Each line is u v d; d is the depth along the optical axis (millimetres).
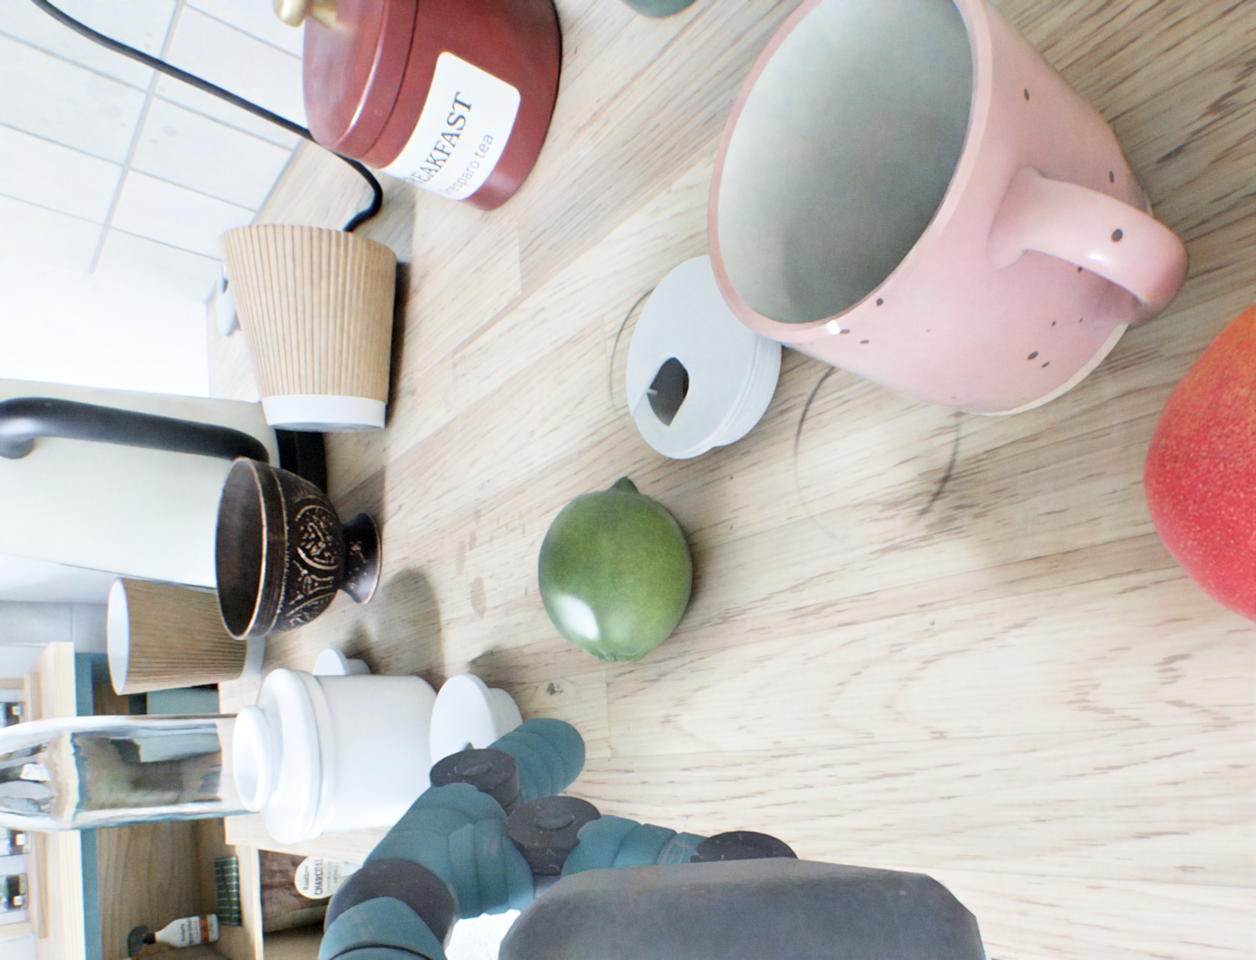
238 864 2293
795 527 321
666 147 370
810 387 314
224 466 631
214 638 761
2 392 567
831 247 247
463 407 508
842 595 306
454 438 516
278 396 532
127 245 821
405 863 134
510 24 406
